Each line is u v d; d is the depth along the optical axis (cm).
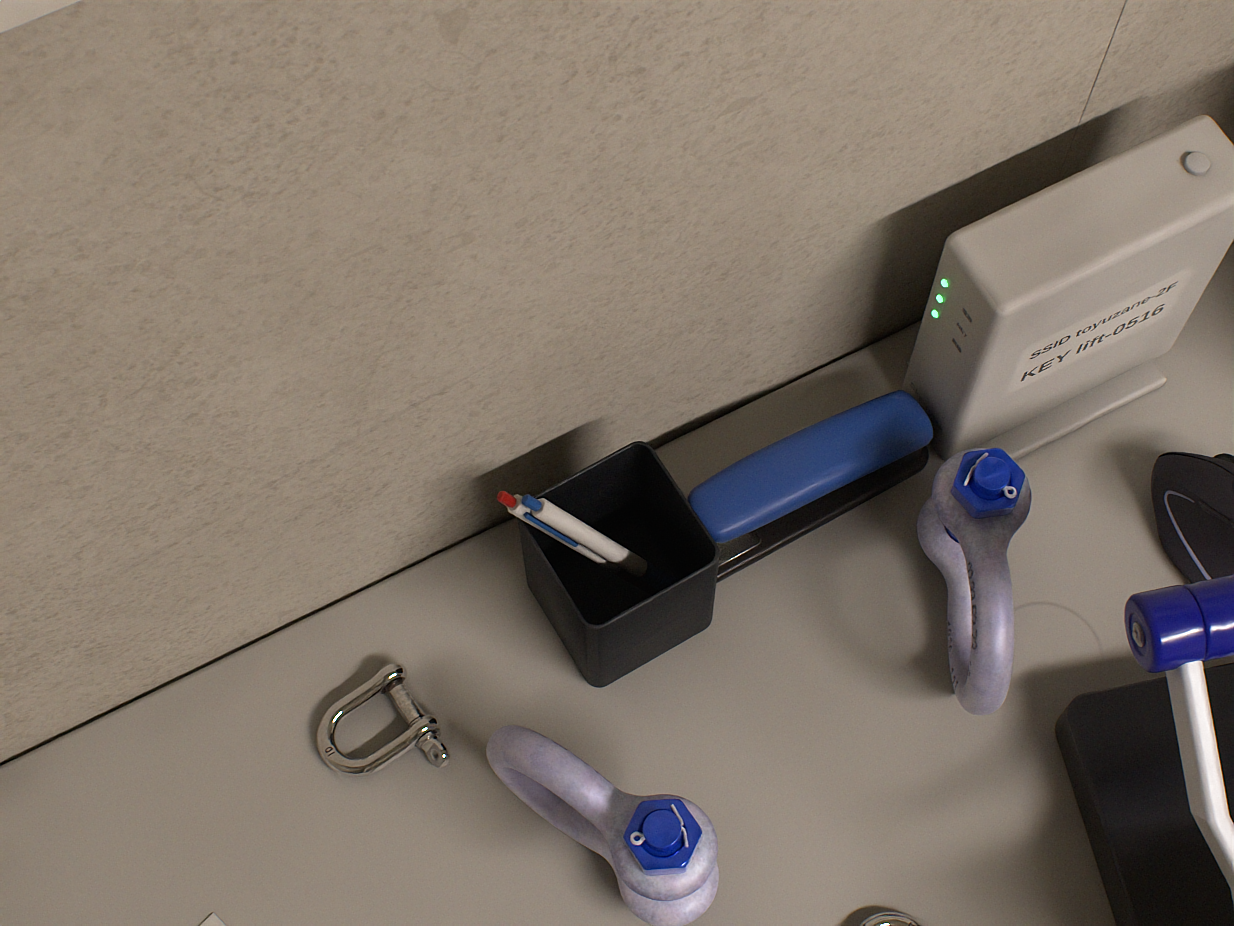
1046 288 82.8
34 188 56.6
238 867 89.0
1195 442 98.1
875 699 92.2
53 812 90.2
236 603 89.6
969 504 86.3
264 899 88.3
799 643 93.5
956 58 78.7
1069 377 94.9
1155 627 71.7
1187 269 89.4
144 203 59.9
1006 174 91.5
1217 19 88.3
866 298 96.1
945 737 91.4
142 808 90.3
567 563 95.3
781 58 71.7
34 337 63.1
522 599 94.7
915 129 82.5
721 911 87.8
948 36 76.7
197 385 70.9
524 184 70.3
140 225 60.8
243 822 89.9
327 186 64.1
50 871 89.0
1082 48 83.8
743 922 87.6
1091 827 88.0
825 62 73.6
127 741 91.7
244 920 87.9
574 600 94.4
